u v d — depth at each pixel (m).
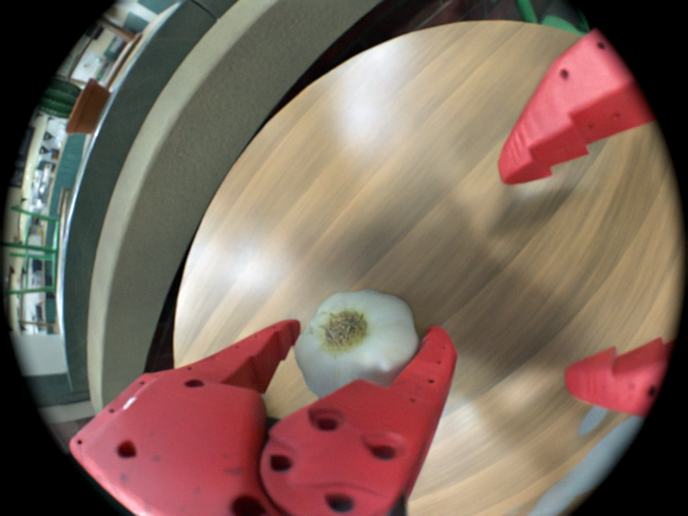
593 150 0.076
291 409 0.132
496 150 0.099
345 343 0.085
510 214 0.096
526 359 0.088
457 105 0.107
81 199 0.178
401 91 0.119
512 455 0.082
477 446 0.091
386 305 0.092
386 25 0.275
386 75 0.122
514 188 0.095
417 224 0.112
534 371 0.085
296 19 0.160
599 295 0.075
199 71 0.150
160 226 0.216
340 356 0.084
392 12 0.258
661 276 0.054
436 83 0.111
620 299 0.068
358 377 0.077
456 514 0.086
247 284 0.149
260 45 0.162
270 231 0.144
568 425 0.072
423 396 0.053
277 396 0.136
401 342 0.081
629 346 0.062
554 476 0.067
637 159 0.062
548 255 0.088
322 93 0.138
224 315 0.156
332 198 0.130
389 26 0.279
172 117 0.157
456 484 0.091
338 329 0.089
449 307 0.104
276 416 0.136
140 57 0.137
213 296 0.161
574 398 0.073
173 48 0.158
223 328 0.156
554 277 0.086
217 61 0.148
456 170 0.106
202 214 0.252
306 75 0.271
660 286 0.054
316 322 0.099
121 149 0.191
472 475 0.088
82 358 0.271
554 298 0.085
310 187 0.136
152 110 0.184
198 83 0.152
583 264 0.080
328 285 0.127
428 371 0.064
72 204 0.171
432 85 0.112
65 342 0.226
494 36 0.096
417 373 0.064
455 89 0.107
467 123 0.105
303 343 0.093
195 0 0.128
